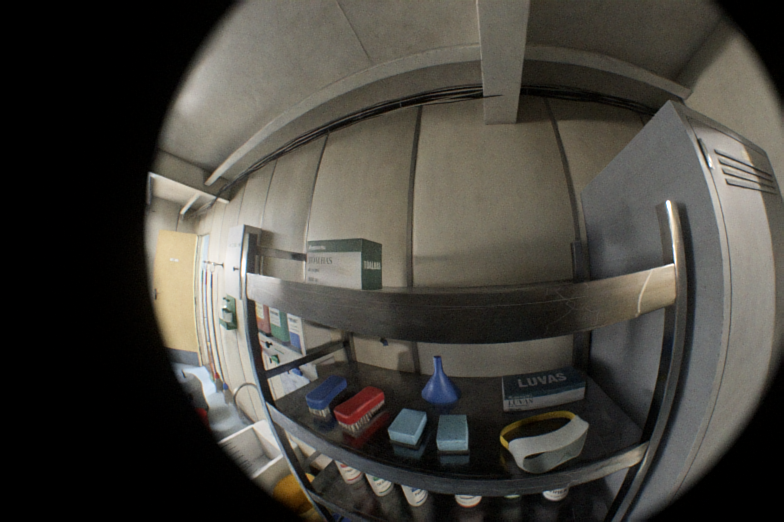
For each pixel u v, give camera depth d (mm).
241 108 427
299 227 754
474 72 690
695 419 94
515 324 200
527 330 198
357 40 427
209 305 743
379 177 755
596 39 444
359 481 225
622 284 197
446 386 444
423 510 177
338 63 496
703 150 163
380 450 203
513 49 404
